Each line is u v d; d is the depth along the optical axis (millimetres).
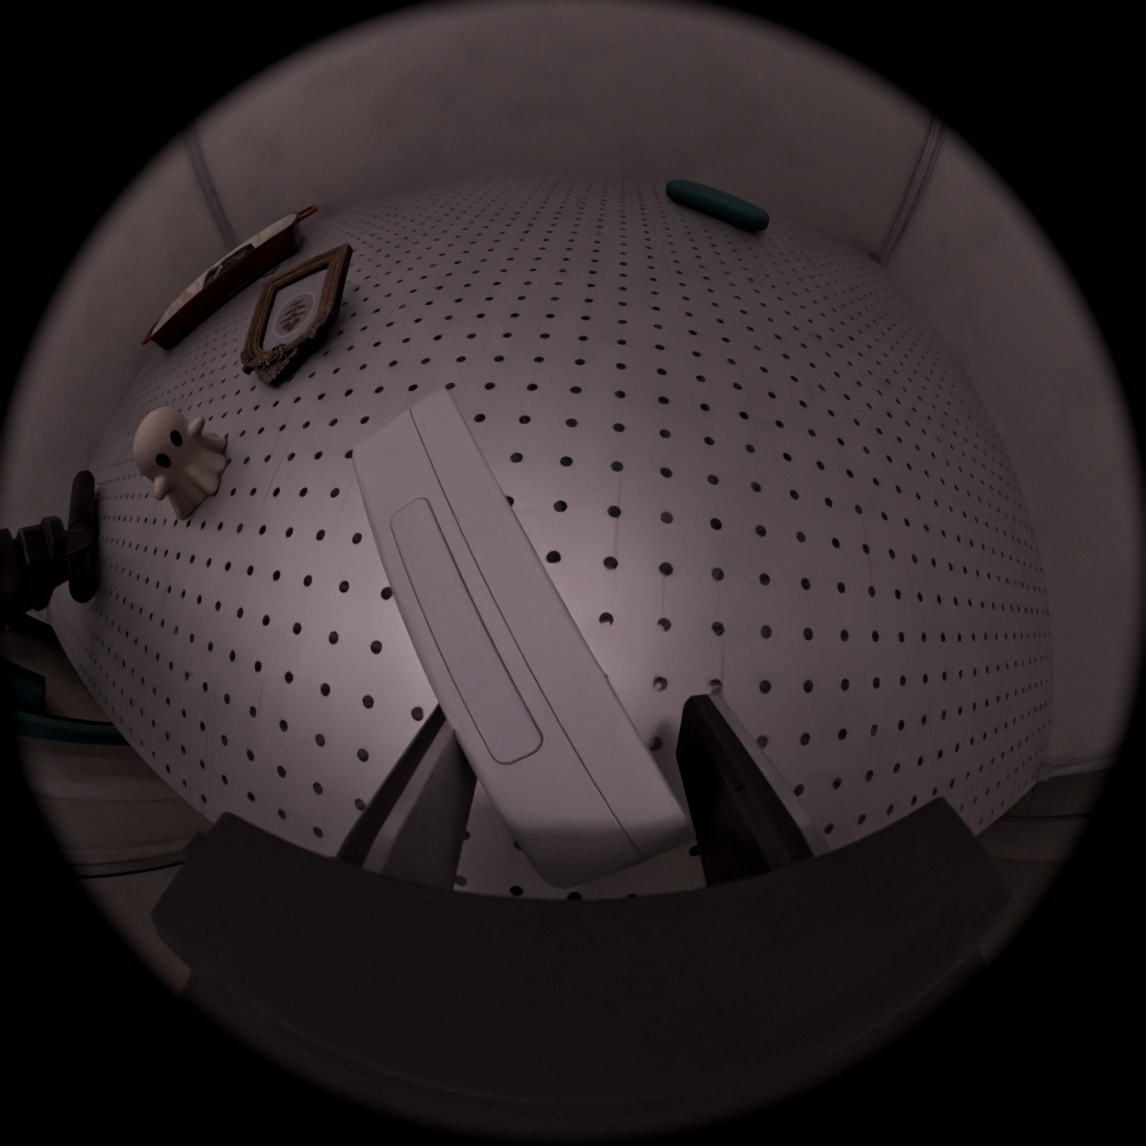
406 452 91
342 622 161
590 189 358
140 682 139
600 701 71
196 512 183
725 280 261
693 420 199
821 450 197
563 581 169
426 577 81
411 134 280
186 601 162
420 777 56
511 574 79
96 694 126
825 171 253
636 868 128
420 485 88
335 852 123
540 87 213
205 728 137
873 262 370
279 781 133
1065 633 122
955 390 248
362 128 232
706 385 209
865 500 186
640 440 194
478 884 124
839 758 140
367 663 156
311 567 170
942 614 162
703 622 163
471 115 263
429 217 328
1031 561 176
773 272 279
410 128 266
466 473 87
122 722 125
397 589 82
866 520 182
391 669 155
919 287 310
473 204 337
